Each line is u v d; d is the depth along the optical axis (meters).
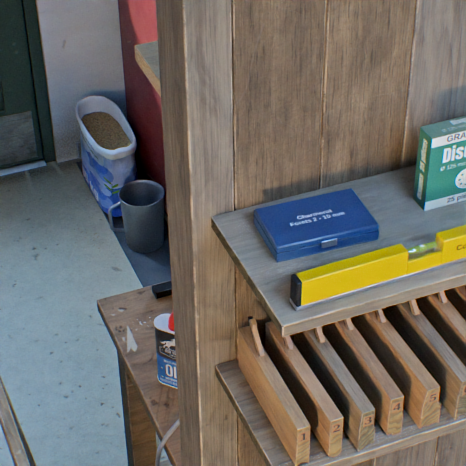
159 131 4.003
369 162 1.875
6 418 2.185
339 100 1.778
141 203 4.163
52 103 4.417
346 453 1.851
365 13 1.703
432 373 1.939
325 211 1.769
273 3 1.632
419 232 1.774
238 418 2.114
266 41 1.664
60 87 4.391
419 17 1.745
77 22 4.263
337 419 1.794
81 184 4.466
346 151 1.843
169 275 4.037
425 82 1.823
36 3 4.177
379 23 1.723
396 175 1.890
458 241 1.690
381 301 1.662
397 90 1.810
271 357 1.980
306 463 1.836
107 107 4.368
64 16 4.229
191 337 1.985
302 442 1.800
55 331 3.827
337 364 1.886
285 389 1.844
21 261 4.109
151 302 2.809
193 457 2.197
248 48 1.659
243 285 1.925
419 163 1.789
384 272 1.665
